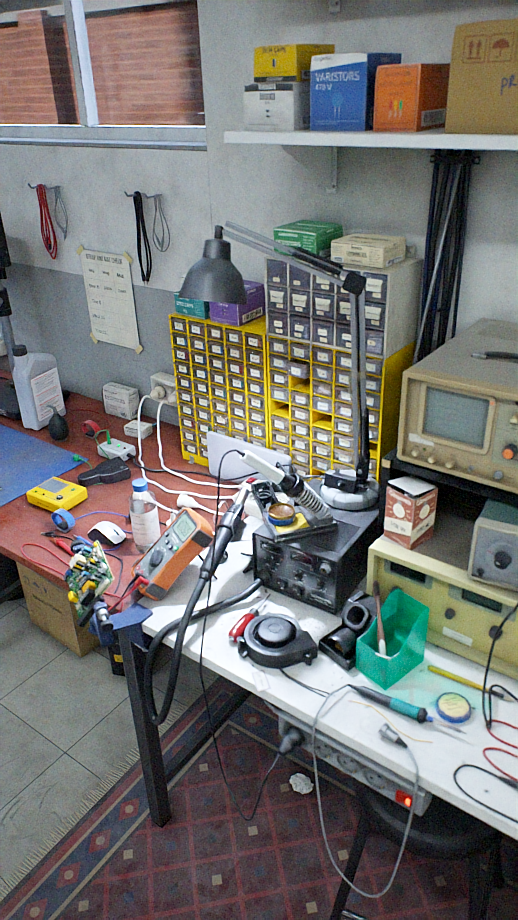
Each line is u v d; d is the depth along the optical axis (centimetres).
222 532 136.5
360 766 110.1
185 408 183.6
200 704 214.1
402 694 116.9
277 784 188.9
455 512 134.9
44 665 231.3
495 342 124.3
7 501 175.2
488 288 137.4
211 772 192.9
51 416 214.9
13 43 640.1
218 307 163.9
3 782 192.7
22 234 219.2
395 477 128.2
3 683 224.9
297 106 125.6
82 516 167.6
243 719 208.5
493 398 106.7
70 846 175.3
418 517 122.0
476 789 100.9
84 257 205.2
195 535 136.1
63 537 160.9
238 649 126.0
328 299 150.4
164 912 160.6
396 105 114.5
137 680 152.6
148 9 538.9
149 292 195.6
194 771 193.3
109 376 222.5
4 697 219.7
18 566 237.7
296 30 139.2
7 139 207.8
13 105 674.3
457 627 123.3
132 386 217.6
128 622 133.7
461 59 104.0
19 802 187.2
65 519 160.3
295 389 158.1
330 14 133.9
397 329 141.5
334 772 191.6
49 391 212.1
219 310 164.1
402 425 117.9
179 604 138.9
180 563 138.3
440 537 127.7
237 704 195.5
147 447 199.5
